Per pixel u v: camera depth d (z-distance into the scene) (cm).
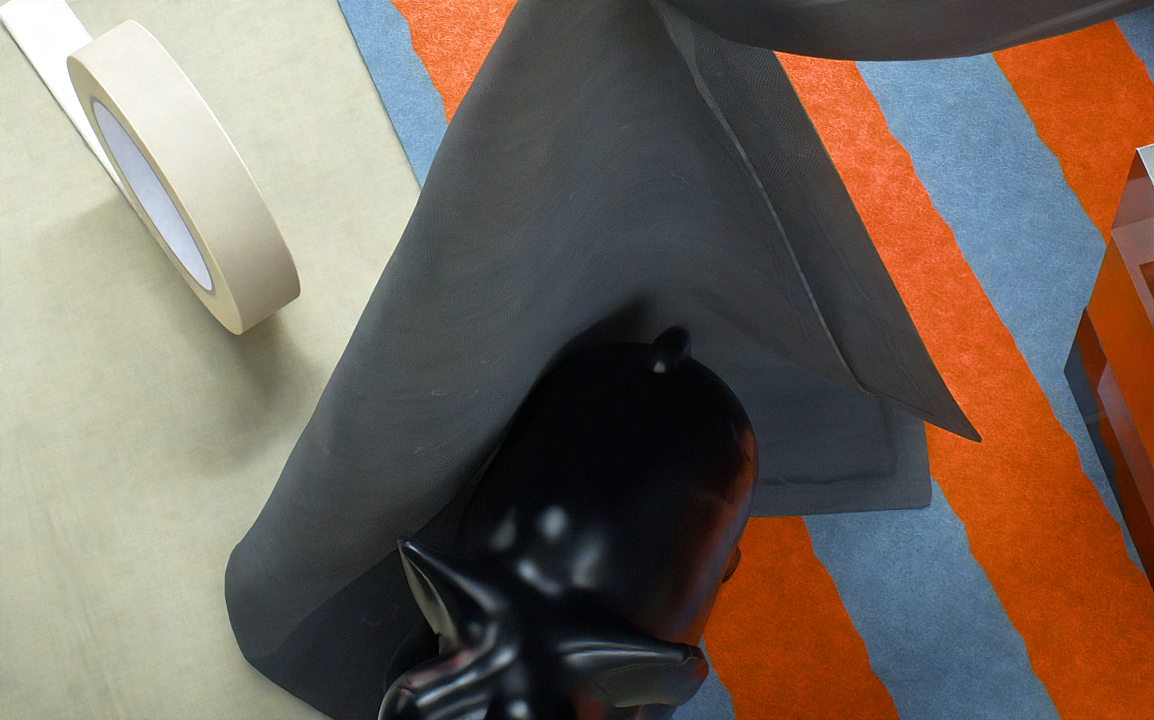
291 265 66.5
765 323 61.5
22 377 71.0
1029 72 73.6
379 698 65.3
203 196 64.7
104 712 65.9
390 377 55.3
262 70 75.7
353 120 74.6
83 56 67.2
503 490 56.9
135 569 67.9
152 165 65.4
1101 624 64.9
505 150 49.2
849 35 42.4
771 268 56.3
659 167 54.6
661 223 57.5
